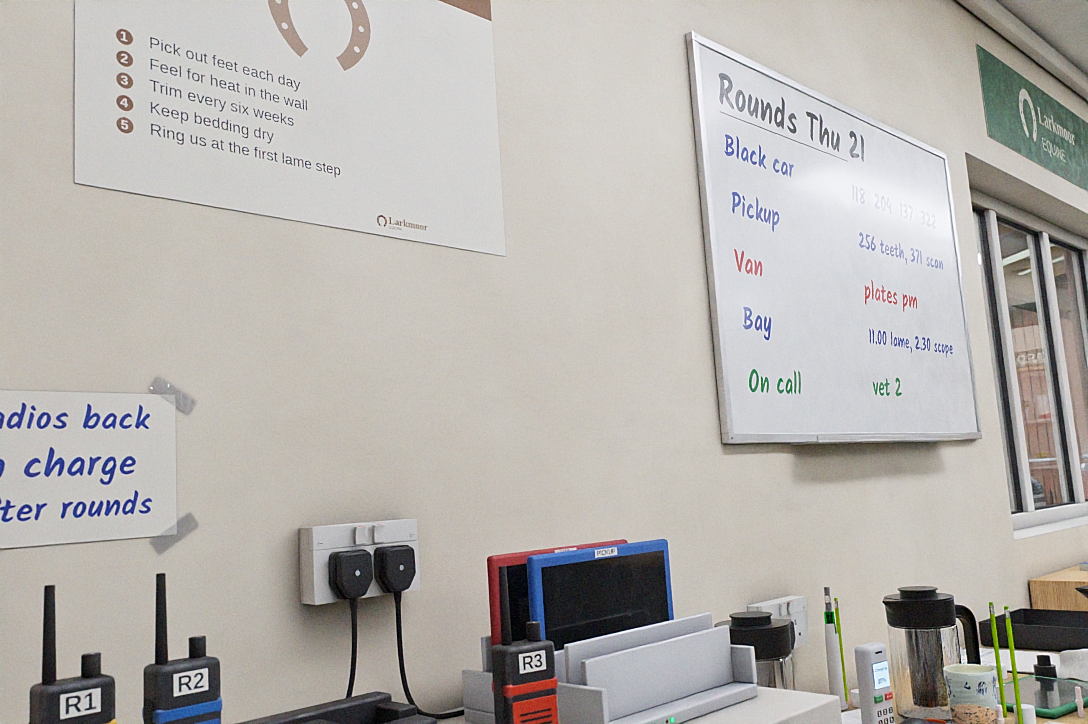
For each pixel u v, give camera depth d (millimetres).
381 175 1241
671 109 1727
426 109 1312
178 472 1001
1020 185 3096
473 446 1288
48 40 969
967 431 2426
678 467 1595
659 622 1215
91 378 952
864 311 2121
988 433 2553
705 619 1193
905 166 2388
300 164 1157
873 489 2060
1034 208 3390
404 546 1135
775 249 1890
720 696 1108
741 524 1698
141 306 998
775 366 1829
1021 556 2594
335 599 1073
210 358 1043
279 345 1104
